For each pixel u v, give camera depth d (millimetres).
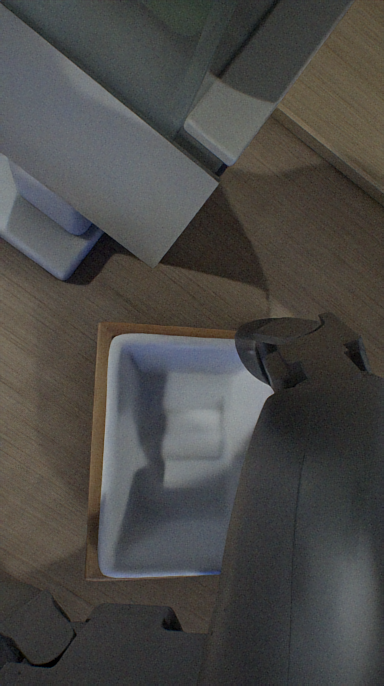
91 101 117
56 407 284
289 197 323
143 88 121
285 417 112
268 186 320
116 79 121
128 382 254
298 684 71
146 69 119
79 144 125
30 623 128
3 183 270
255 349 188
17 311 282
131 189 128
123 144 121
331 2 118
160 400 272
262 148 320
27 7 117
